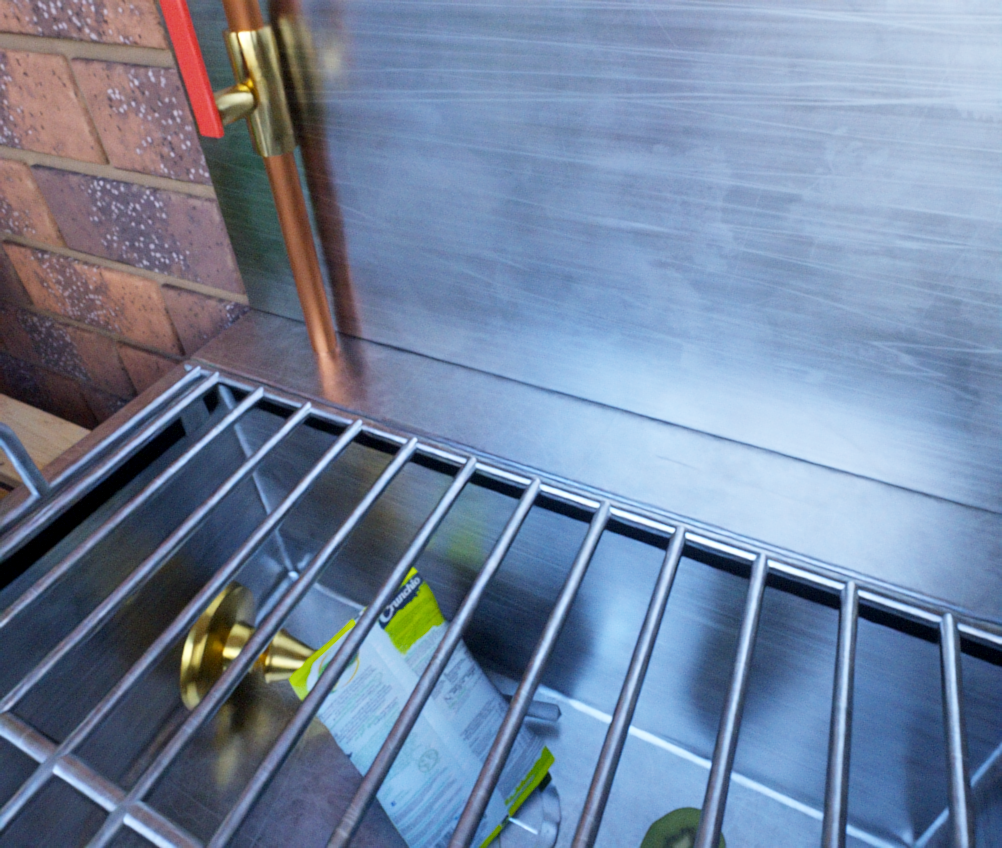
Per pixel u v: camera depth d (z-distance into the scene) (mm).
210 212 495
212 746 474
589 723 476
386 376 438
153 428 395
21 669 373
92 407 787
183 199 502
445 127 347
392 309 441
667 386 376
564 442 383
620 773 449
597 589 401
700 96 284
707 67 276
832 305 308
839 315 309
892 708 344
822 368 328
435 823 401
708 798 231
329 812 438
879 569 309
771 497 345
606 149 315
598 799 231
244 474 364
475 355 430
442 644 279
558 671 476
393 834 427
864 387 323
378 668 425
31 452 645
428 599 457
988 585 300
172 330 617
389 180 383
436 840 401
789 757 409
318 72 363
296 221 405
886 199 274
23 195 597
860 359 316
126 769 460
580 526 375
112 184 532
